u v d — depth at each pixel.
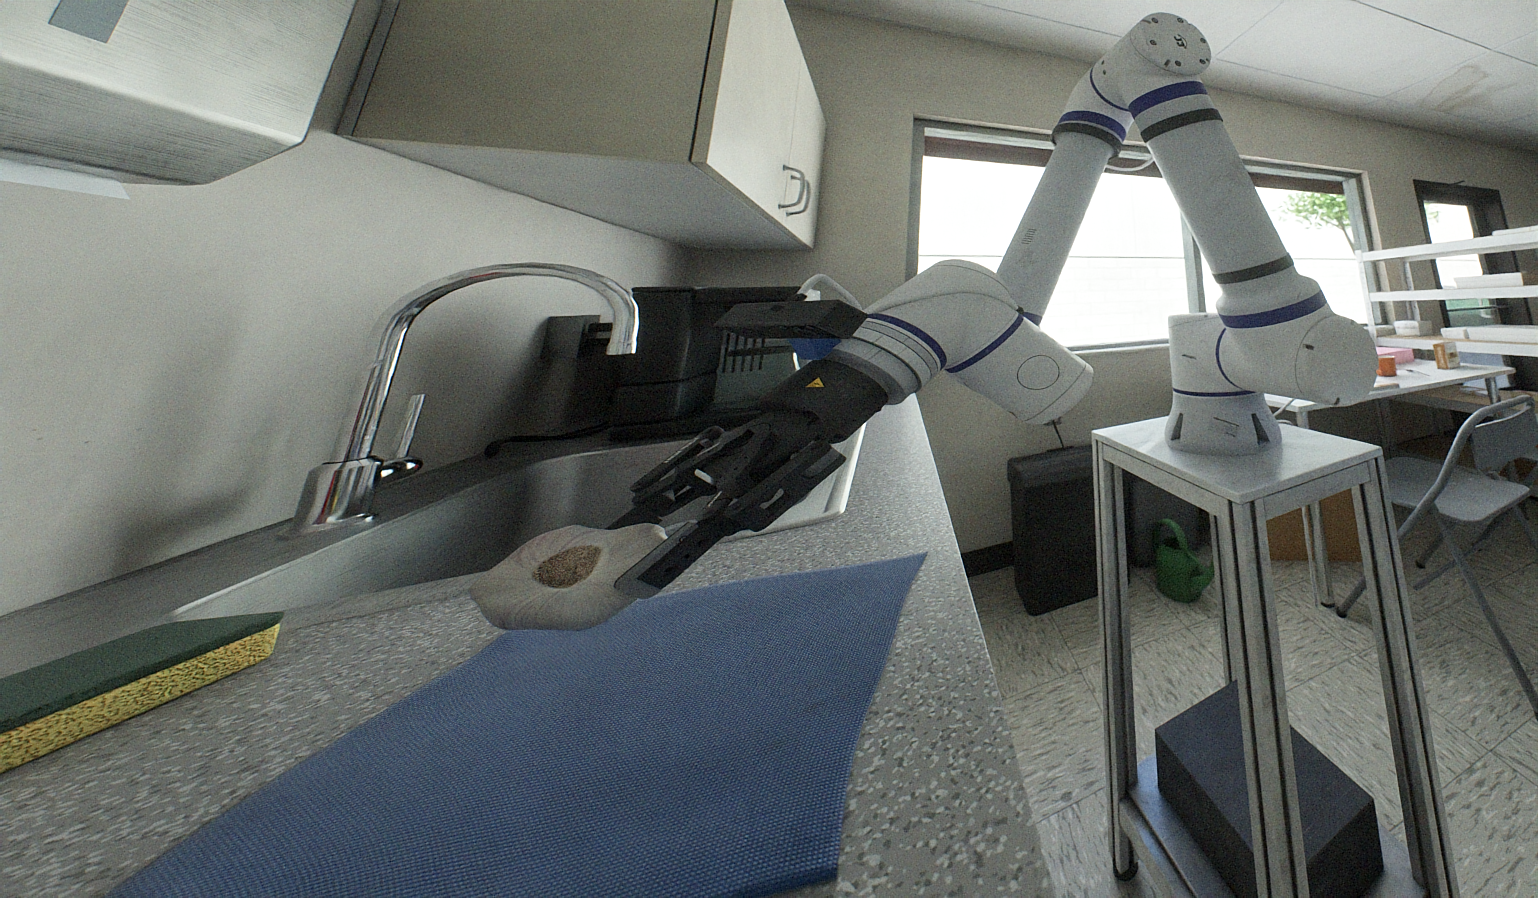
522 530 0.663
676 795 0.197
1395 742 0.672
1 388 0.351
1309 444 0.786
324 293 0.547
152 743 0.235
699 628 0.304
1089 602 1.451
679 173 0.734
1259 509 0.606
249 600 0.386
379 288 0.605
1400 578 0.710
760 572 0.371
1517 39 2.276
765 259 1.581
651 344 0.837
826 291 1.634
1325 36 2.188
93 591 0.377
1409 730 0.658
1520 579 1.480
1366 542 0.728
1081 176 0.713
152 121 0.327
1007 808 0.188
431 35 0.599
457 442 0.727
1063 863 0.773
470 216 0.727
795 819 0.185
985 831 0.180
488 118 0.604
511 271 0.583
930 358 0.412
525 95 0.624
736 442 0.330
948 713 0.234
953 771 0.204
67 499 0.382
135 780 0.215
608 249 1.081
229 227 0.466
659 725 0.232
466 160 0.641
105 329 0.396
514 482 0.656
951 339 0.435
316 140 0.531
